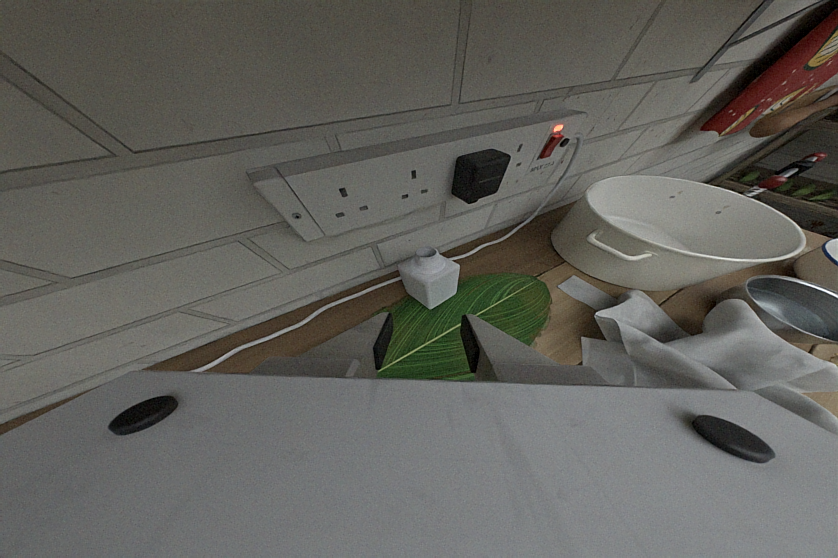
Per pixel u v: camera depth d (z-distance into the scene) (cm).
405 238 29.7
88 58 8.4
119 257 14.9
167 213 14.0
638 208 40.7
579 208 32.4
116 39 8.4
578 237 32.4
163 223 14.4
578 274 34.7
